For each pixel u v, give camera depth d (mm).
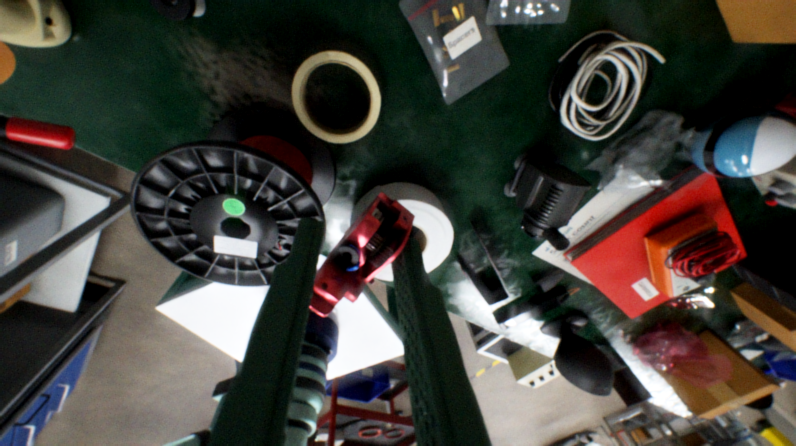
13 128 135
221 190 234
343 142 332
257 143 301
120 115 310
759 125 333
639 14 313
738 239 523
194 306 542
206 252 269
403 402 2651
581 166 420
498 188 425
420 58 312
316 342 580
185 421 2361
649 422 3689
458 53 293
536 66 332
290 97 319
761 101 393
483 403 2891
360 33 293
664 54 341
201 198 231
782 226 548
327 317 604
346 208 413
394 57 309
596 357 574
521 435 3640
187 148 206
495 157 394
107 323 1594
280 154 299
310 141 340
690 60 349
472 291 560
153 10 263
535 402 3043
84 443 2373
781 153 328
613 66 342
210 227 247
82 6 256
